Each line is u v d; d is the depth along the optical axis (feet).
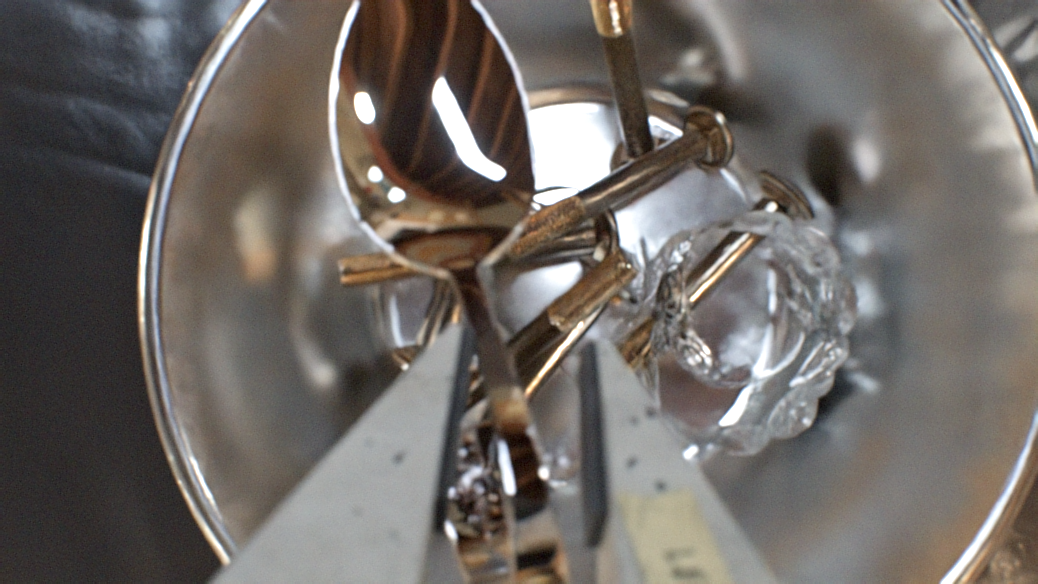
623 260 0.756
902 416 0.769
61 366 1.007
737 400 0.975
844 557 0.734
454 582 0.798
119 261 1.005
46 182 1.009
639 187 0.881
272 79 0.719
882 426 0.787
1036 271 0.654
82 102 1.008
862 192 0.828
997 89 0.647
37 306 1.009
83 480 1.005
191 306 0.701
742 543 0.273
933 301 0.760
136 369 1.004
